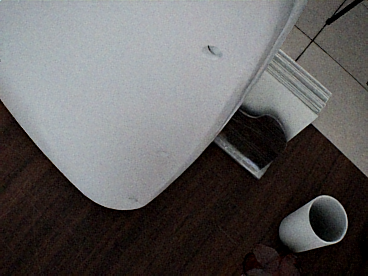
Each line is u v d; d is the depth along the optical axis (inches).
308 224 13.04
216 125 7.28
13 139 13.84
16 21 8.70
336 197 16.56
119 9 5.80
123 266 13.09
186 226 14.28
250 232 14.84
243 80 5.99
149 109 7.33
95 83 7.78
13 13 8.56
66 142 11.23
